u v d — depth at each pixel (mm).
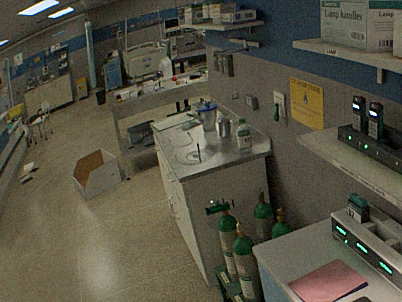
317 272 1308
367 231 1364
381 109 1143
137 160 4288
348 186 1643
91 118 6188
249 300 1983
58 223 3112
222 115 2775
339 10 968
